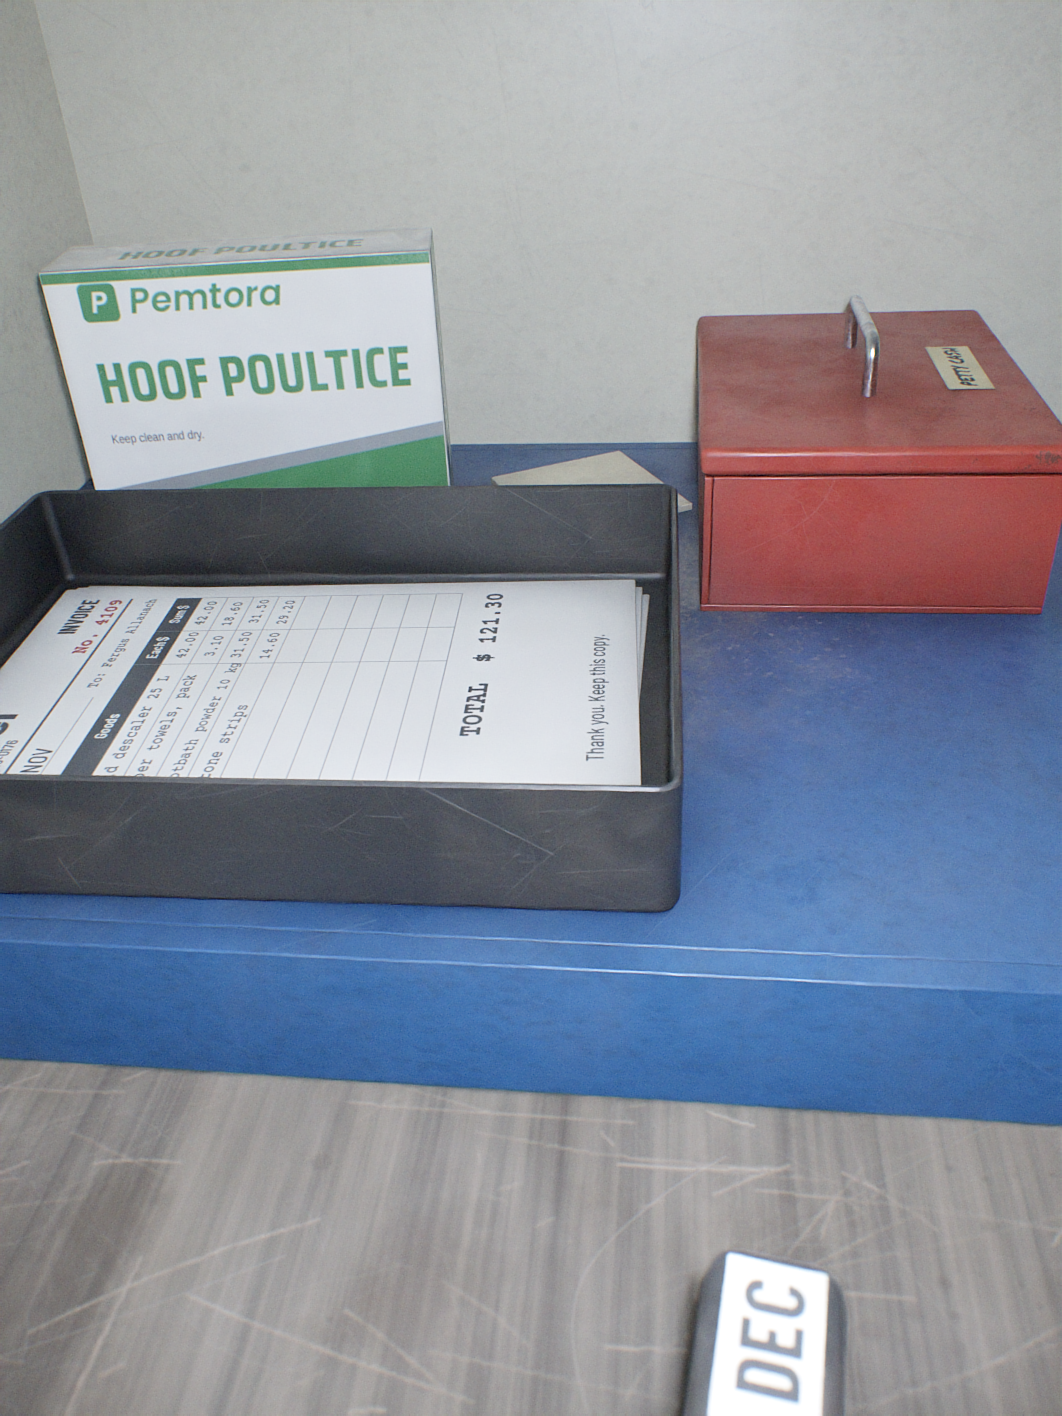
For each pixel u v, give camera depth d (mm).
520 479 711
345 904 409
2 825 402
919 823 428
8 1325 257
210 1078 311
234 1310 257
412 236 624
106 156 735
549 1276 260
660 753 467
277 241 628
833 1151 282
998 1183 273
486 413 798
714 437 535
